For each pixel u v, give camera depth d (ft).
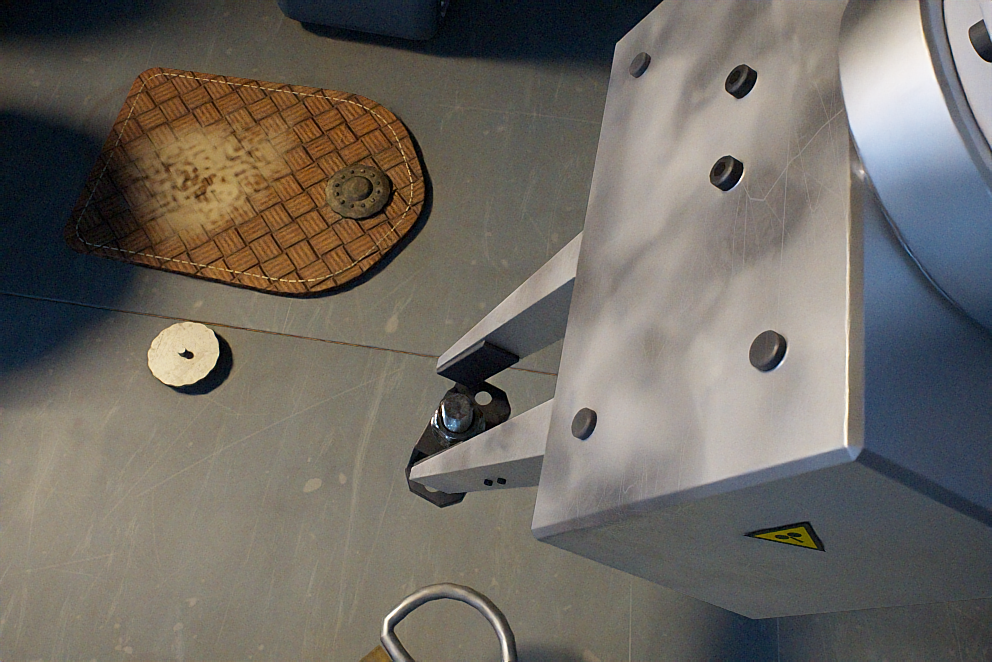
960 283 0.442
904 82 0.428
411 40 1.728
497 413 1.050
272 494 1.337
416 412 1.396
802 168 0.486
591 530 0.537
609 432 0.543
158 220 1.527
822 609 0.593
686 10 0.683
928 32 0.422
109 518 1.319
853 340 0.408
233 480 1.346
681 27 0.678
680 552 0.543
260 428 1.382
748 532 0.489
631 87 0.711
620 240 0.627
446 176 1.591
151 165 1.576
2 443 1.367
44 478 1.344
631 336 0.565
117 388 1.408
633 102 0.698
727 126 0.567
